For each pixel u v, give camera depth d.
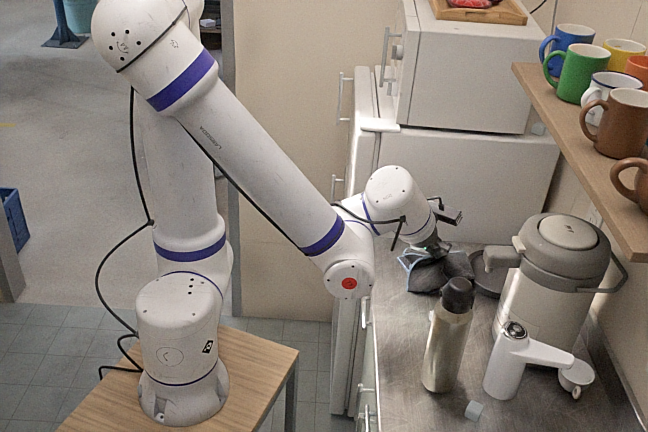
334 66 1.964
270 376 1.436
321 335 2.530
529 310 1.239
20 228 2.879
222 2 1.856
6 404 2.165
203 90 0.965
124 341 2.441
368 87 1.776
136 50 0.908
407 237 1.333
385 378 1.266
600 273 1.174
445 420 1.188
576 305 1.205
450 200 1.639
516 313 1.268
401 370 1.286
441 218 1.423
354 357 1.997
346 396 2.118
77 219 3.101
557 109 1.160
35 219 3.081
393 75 1.733
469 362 1.315
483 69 1.449
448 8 1.534
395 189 1.216
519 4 1.639
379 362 1.301
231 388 1.401
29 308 2.562
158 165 1.190
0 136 3.768
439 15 1.470
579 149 1.027
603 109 0.990
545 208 1.710
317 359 2.421
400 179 1.221
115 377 1.408
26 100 4.208
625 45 1.232
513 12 1.538
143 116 1.144
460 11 1.463
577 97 1.174
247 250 2.395
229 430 1.308
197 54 0.954
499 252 1.223
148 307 1.198
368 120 1.556
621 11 1.334
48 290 2.659
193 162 1.194
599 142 1.012
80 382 2.262
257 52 1.945
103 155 3.648
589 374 1.255
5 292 2.552
